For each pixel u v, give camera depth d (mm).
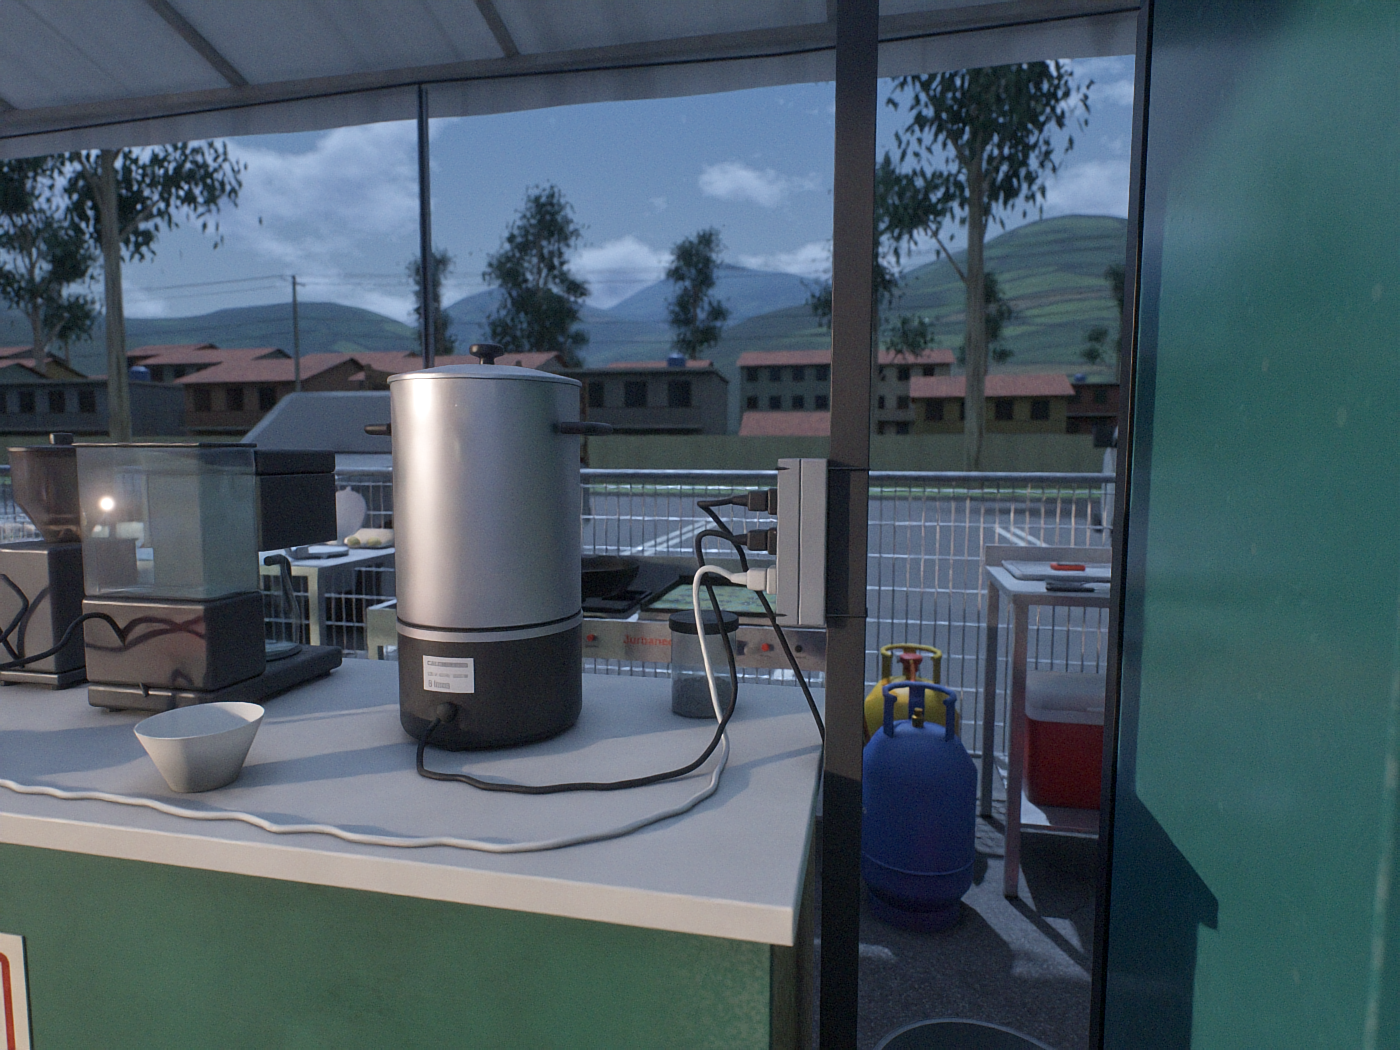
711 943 637
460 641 875
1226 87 771
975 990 1865
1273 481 664
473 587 872
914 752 2069
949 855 2050
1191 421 838
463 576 870
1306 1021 597
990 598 2684
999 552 2697
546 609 910
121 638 996
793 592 826
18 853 781
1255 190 707
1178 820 850
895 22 2753
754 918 596
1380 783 517
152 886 750
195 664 979
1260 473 686
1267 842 661
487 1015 685
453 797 778
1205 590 794
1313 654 598
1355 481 551
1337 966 560
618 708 1051
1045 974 1923
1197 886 798
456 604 873
